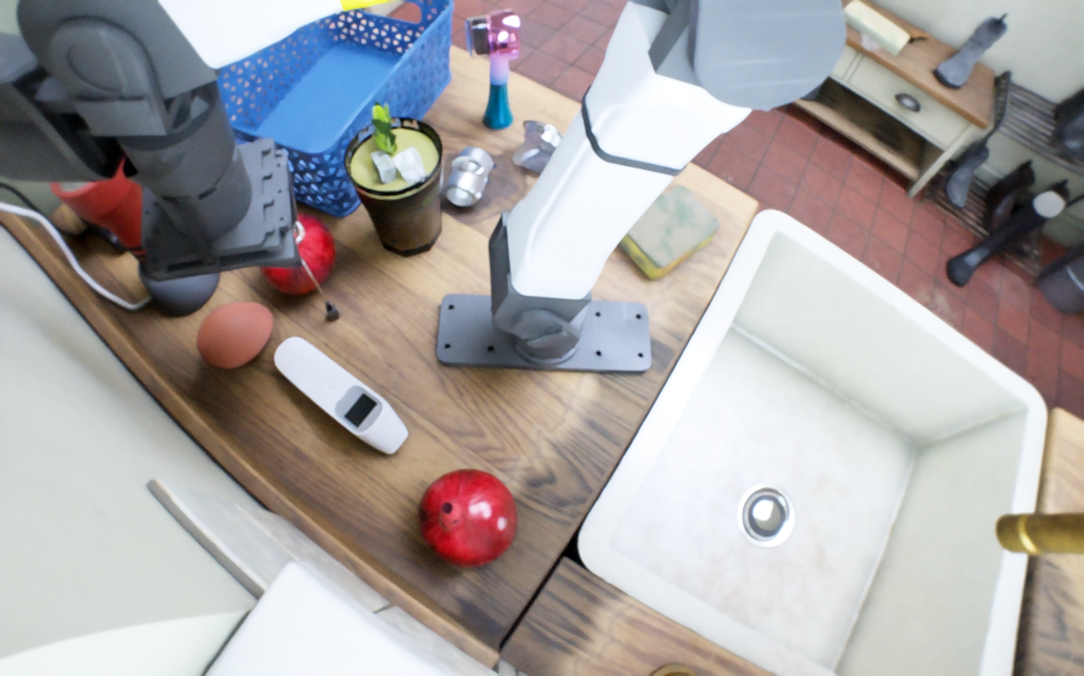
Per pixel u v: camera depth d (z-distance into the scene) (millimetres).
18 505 120
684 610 439
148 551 161
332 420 485
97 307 447
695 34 177
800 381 776
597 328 525
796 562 664
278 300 532
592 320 528
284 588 183
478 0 2141
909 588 564
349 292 539
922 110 1528
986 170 1805
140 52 159
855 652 581
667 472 714
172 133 215
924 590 536
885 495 704
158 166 221
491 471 474
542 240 336
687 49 195
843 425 749
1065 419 514
